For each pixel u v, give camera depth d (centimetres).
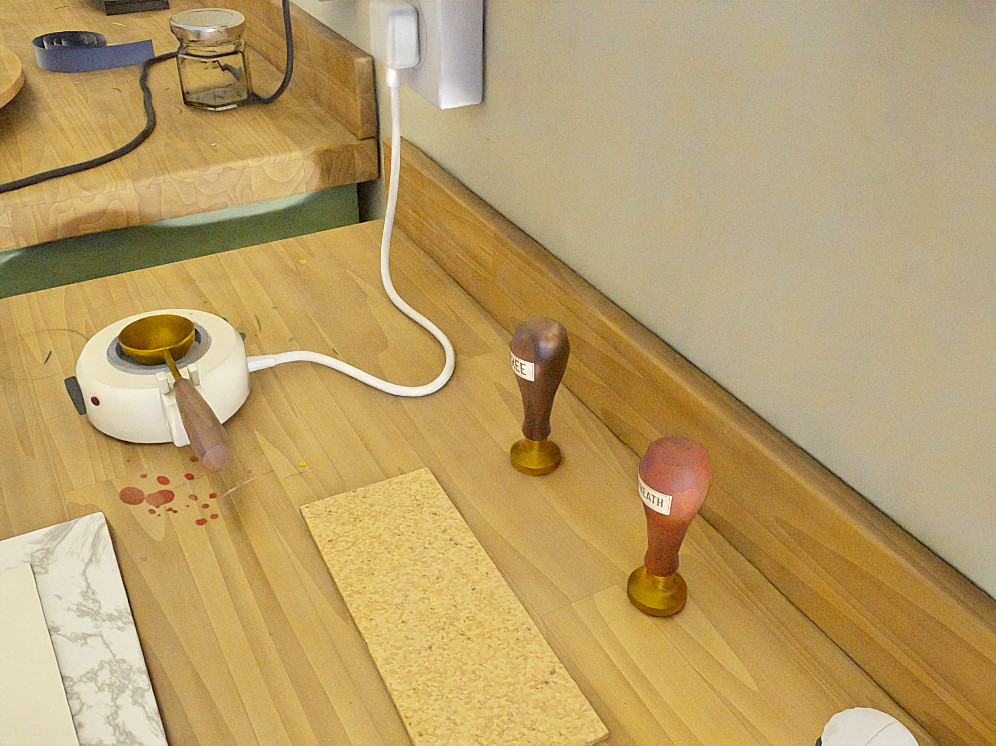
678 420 51.0
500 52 61.7
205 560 48.4
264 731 40.4
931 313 37.5
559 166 58.9
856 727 33.1
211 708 41.3
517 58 60.0
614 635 44.9
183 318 58.2
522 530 50.6
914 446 40.0
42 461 54.6
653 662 43.6
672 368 50.9
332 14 86.5
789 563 45.9
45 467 54.2
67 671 41.3
